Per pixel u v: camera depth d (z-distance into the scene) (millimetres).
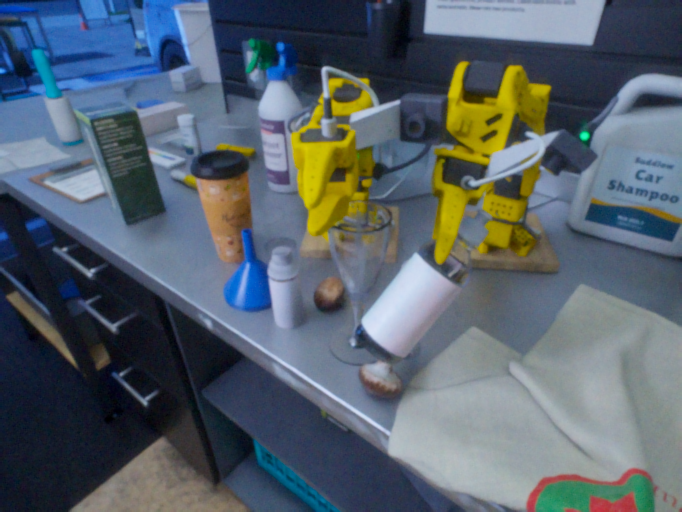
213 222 641
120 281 904
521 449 405
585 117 770
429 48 888
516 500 361
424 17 867
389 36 868
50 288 1213
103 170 745
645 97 706
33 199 882
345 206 343
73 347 1325
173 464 1359
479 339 536
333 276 651
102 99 1592
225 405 971
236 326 565
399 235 745
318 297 575
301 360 515
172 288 634
